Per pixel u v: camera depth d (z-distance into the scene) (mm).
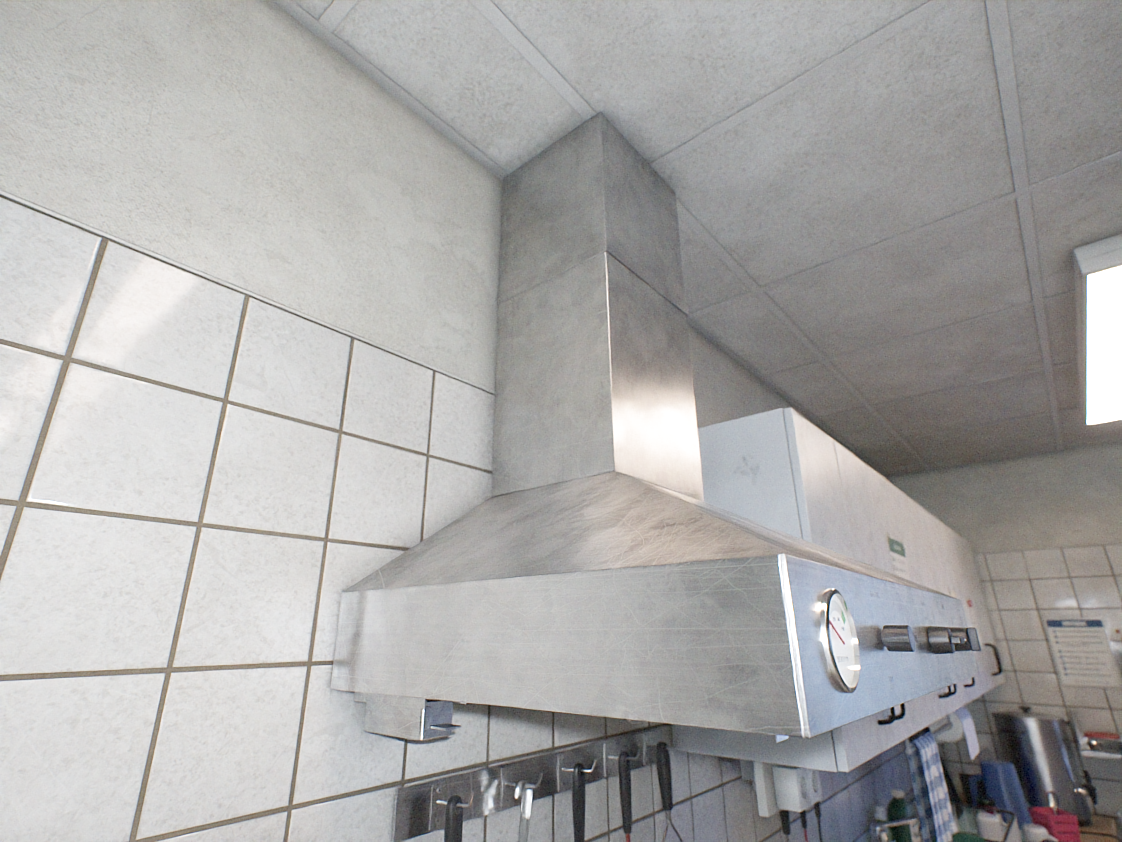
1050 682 2926
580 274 1005
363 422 847
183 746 599
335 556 768
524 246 1130
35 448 564
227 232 759
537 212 1131
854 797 1992
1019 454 3203
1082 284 1533
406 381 925
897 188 1285
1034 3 913
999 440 2969
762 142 1162
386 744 764
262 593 689
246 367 735
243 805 627
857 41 967
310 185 873
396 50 977
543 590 541
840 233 1428
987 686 2502
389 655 663
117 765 557
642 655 459
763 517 1250
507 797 880
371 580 762
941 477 3451
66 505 571
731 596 425
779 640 396
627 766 1045
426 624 636
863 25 942
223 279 741
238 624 662
